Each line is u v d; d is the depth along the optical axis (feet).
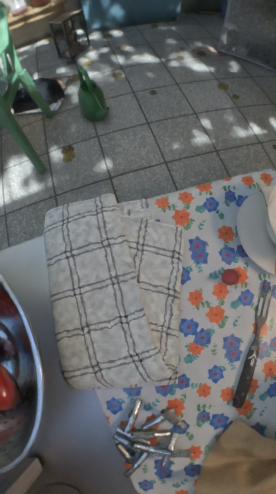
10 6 3.819
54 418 0.976
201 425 0.958
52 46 5.205
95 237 1.048
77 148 4.218
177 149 4.165
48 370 1.034
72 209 1.133
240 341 1.047
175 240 1.103
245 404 0.974
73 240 1.049
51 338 1.070
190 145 4.184
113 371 0.906
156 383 0.965
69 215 1.112
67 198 3.975
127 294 0.997
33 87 3.464
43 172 4.092
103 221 1.070
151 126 4.304
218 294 1.101
